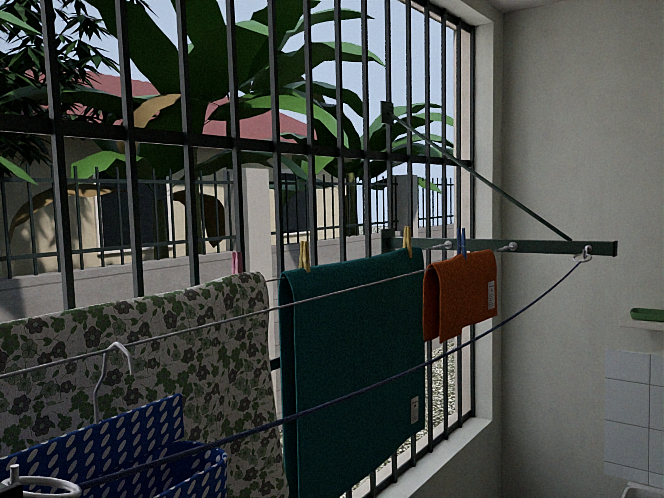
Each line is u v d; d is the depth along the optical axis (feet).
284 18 16.411
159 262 12.855
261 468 2.934
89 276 11.501
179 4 3.317
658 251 6.205
